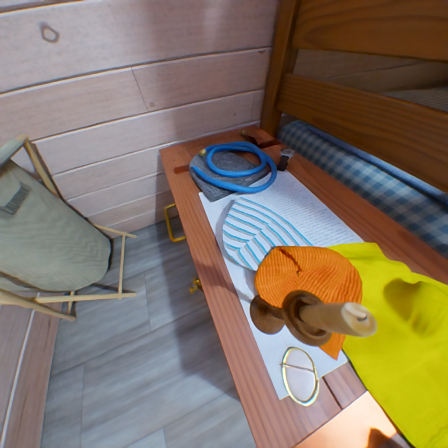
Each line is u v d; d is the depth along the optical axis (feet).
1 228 0.965
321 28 1.134
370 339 0.601
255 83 1.813
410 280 0.715
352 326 0.209
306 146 1.891
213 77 1.601
